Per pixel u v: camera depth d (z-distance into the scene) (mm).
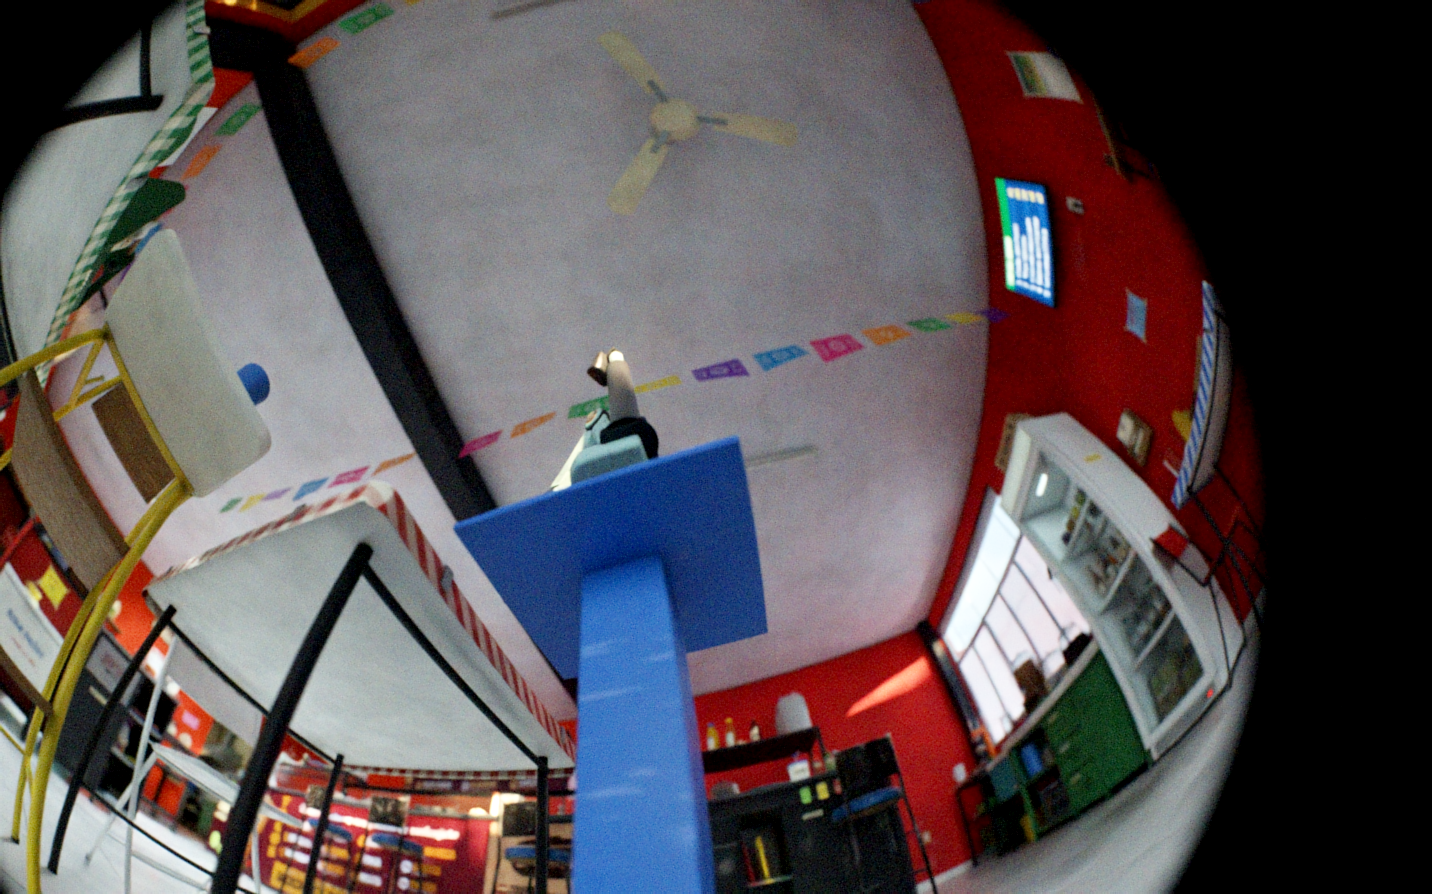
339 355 2177
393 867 2166
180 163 1022
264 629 639
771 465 2570
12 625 579
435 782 4735
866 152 1293
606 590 501
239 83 747
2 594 533
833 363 2170
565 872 1846
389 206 1637
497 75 1186
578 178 1607
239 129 1044
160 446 433
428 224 1732
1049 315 1171
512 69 1166
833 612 3594
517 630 3753
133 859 555
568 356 2244
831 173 1436
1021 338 1511
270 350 2097
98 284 306
